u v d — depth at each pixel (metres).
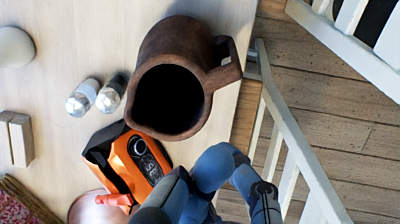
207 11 0.468
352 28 0.505
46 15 0.484
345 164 1.523
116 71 0.525
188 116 0.404
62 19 0.486
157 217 0.115
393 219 1.685
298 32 1.221
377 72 0.417
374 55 0.434
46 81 0.541
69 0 0.471
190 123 0.380
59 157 0.623
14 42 0.473
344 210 0.486
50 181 0.656
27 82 0.544
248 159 0.207
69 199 0.680
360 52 0.456
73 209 0.674
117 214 0.637
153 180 0.558
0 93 0.557
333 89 1.331
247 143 0.941
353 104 1.362
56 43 0.506
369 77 0.432
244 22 0.474
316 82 1.320
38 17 0.487
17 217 0.628
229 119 0.560
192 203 0.168
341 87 1.325
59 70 0.529
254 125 0.944
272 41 1.243
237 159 0.207
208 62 0.372
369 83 1.311
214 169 0.157
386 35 0.417
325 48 1.246
